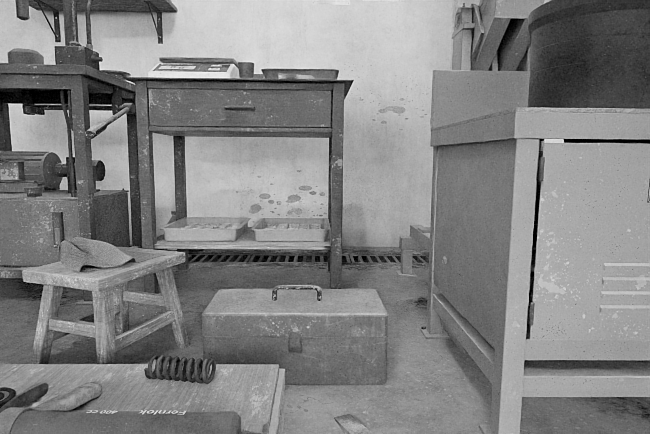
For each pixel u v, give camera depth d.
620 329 0.798
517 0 1.288
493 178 0.863
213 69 1.674
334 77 1.745
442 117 1.291
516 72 1.278
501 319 0.811
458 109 1.289
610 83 0.825
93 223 1.584
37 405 0.684
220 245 1.640
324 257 2.423
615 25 0.811
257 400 0.704
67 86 1.506
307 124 1.590
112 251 1.087
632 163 0.761
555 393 0.820
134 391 0.728
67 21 1.646
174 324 1.220
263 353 1.024
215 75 1.651
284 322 1.016
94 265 1.010
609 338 0.800
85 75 1.511
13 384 0.746
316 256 2.421
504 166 0.813
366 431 0.834
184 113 1.578
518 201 0.769
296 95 1.577
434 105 1.269
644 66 0.816
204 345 1.021
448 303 1.223
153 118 1.579
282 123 1.588
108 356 0.989
